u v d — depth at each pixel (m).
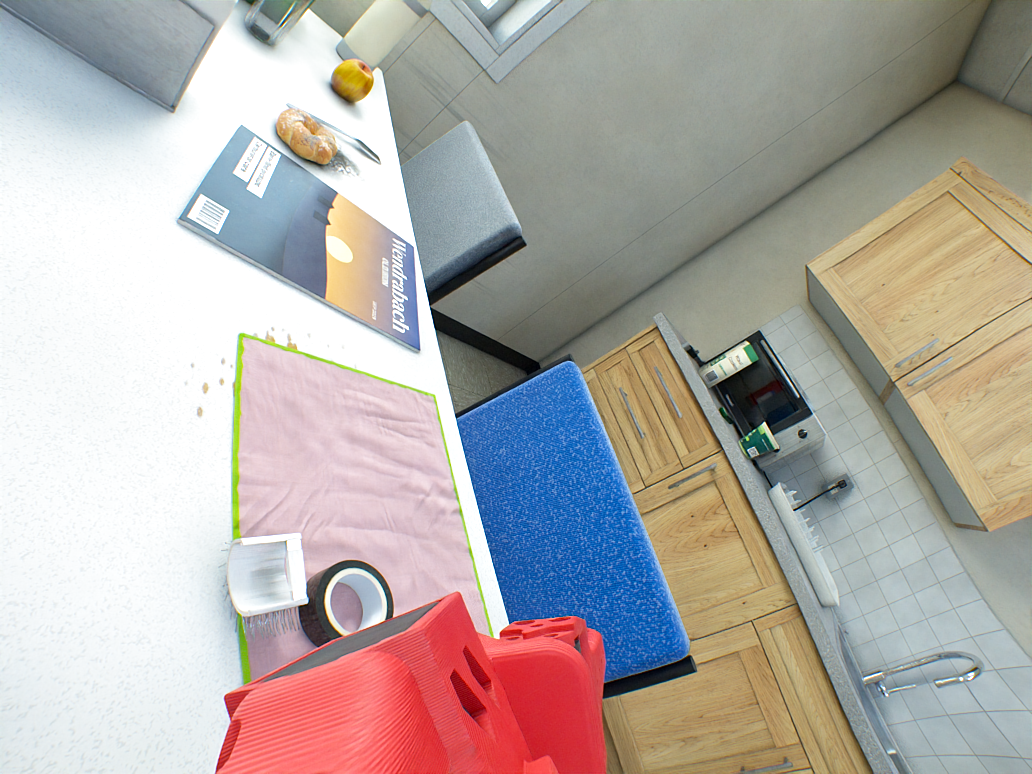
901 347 1.247
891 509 1.369
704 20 1.122
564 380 0.624
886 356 1.265
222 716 0.172
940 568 1.213
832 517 1.489
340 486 0.314
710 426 1.323
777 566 1.099
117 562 0.173
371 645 0.050
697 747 1.059
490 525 0.591
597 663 0.122
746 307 1.916
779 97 1.424
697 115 1.419
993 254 1.118
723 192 1.790
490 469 0.624
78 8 0.267
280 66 0.568
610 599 0.486
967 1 1.241
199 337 0.277
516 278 1.881
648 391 1.477
